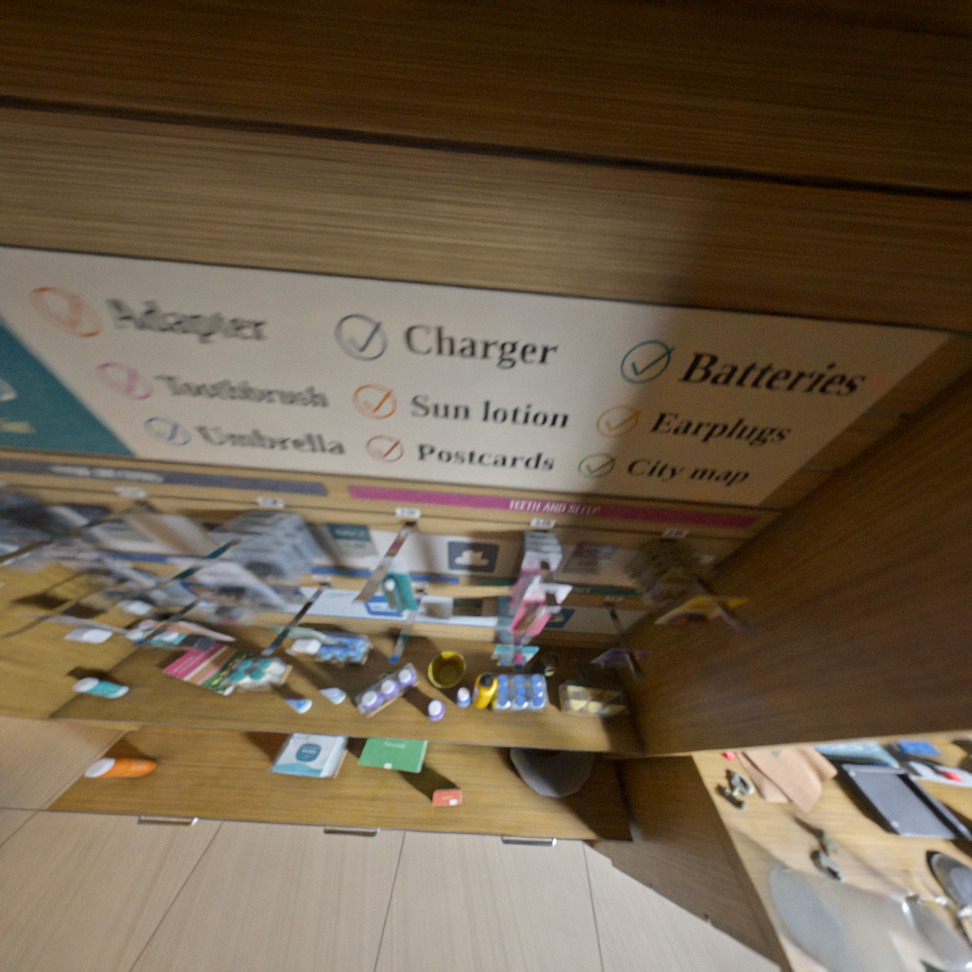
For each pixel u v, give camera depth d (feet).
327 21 0.488
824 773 1.719
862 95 0.517
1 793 2.869
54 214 0.679
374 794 2.275
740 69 0.504
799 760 1.786
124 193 0.649
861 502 1.039
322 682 2.300
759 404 0.924
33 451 1.256
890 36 0.476
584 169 0.594
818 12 0.460
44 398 1.021
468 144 0.584
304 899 2.451
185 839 2.695
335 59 0.514
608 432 1.023
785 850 1.463
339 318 0.797
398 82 0.528
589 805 2.314
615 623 1.897
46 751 3.178
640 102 0.532
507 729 2.102
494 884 2.598
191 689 2.181
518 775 2.449
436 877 2.609
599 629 2.419
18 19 0.498
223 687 2.166
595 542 1.531
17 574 1.748
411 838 2.809
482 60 0.508
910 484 0.924
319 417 1.029
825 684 1.071
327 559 1.777
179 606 2.452
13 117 0.577
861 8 0.450
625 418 0.980
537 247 0.685
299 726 2.020
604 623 2.321
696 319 0.763
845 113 0.532
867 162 0.572
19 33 0.508
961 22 0.457
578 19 0.477
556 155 0.593
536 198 0.627
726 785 1.681
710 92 0.522
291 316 0.799
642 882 2.175
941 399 0.883
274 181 0.625
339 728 2.028
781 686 1.219
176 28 0.498
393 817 2.170
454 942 2.324
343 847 2.725
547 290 0.745
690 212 0.632
